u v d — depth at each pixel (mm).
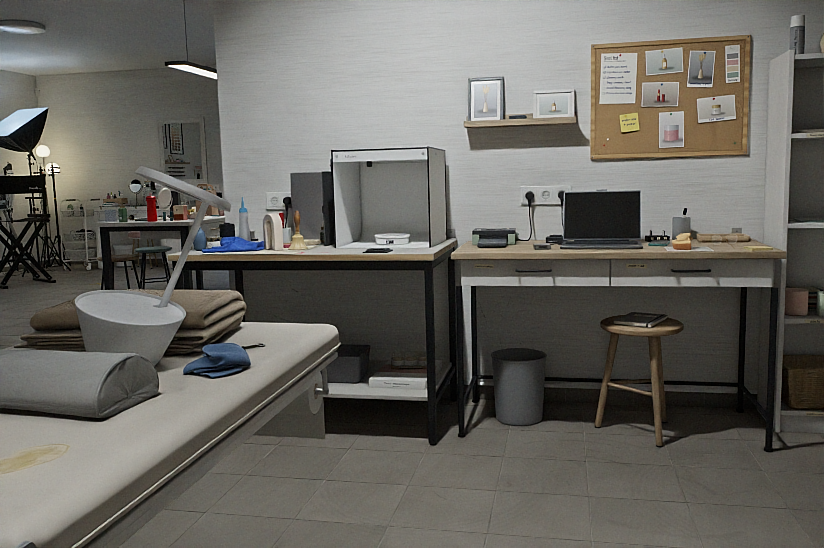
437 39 3284
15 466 912
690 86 3078
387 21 3319
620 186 3204
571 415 3188
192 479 1199
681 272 2671
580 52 3166
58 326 1536
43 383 1120
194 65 5654
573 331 3329
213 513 2343
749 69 3025
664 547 2053
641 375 3292
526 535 2142
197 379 1308
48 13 6209
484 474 2586
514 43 3218
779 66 2858
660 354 2987
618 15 3115
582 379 3291
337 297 3541
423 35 3294
